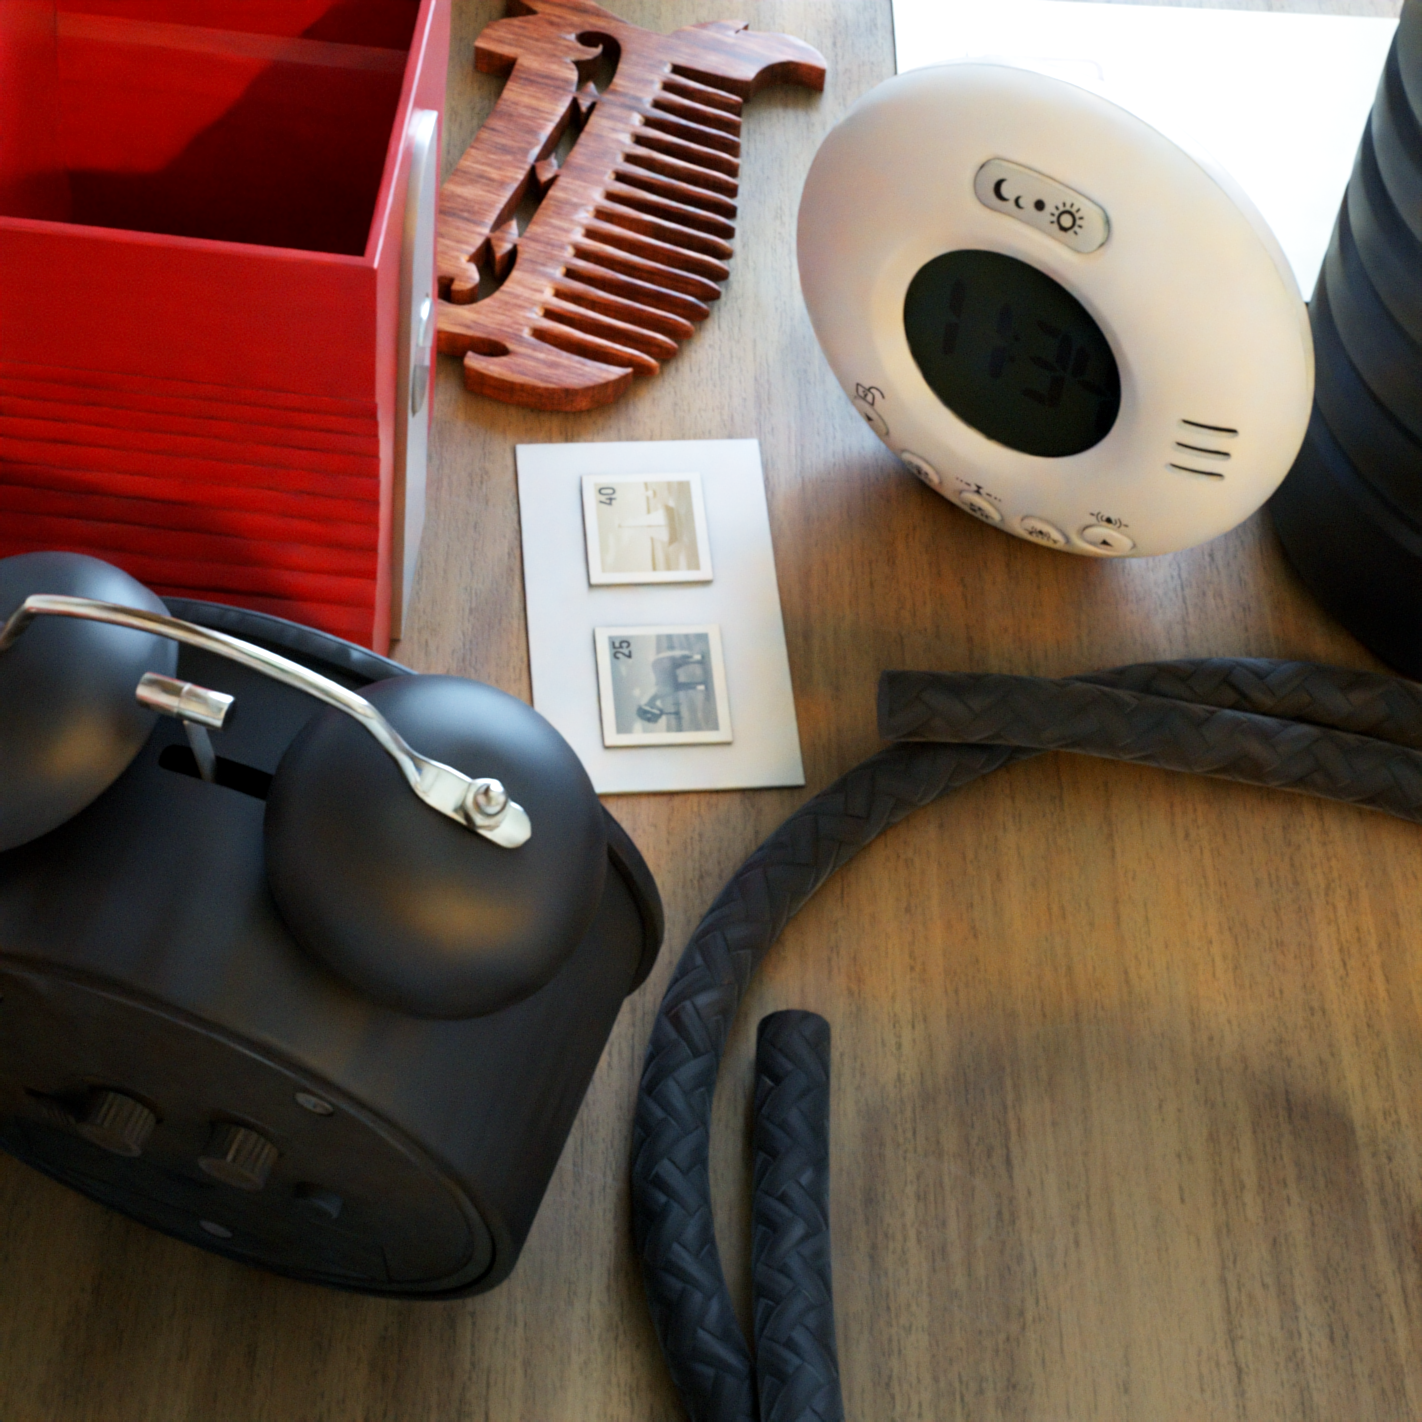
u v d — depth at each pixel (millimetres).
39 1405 405
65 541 453
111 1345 411
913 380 499
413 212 424
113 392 424
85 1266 419
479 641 496
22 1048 371
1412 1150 446
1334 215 579
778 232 566
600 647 495
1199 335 455
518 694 490
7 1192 425
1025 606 510
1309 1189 441
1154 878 475
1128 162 447
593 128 572
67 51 464
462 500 516
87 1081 373
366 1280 405
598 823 348
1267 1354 423
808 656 499
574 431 529
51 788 339
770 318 551
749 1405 400
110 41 463
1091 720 470
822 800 466
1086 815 482
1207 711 479
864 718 492
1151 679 486
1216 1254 433
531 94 577
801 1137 426
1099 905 471
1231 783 489
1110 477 484
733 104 582
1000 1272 428
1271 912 473
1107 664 503
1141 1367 420
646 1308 421
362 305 400
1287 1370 422
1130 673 487
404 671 360
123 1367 409
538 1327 418
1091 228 452
